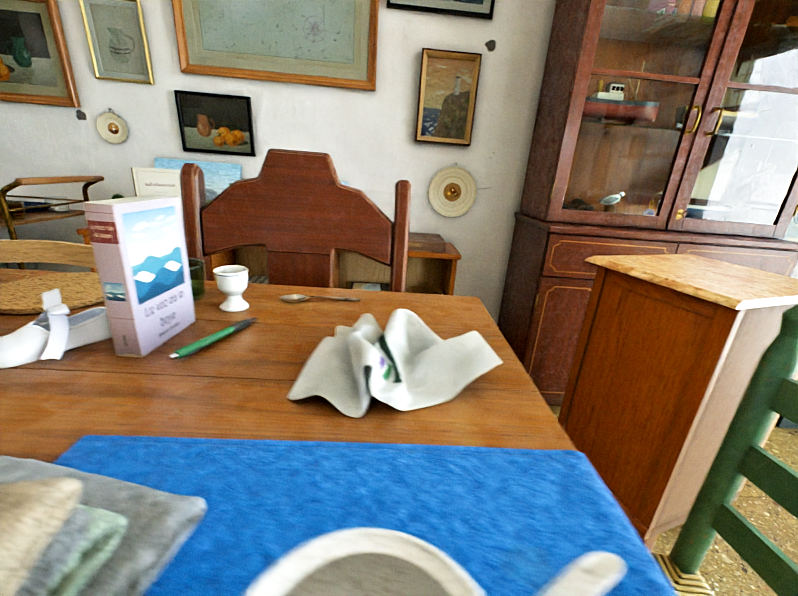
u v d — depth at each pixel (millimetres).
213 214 743
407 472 293
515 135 1605
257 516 247
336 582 185
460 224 1730
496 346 529
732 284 836
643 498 946
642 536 950
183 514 223
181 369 412
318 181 743
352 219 767
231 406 359
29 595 160
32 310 509
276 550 227
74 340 436
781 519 1189
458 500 272
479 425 361
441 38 1471
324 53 1466
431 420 362
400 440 332
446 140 1576
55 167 1581
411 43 1473
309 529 241
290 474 282
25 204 1541
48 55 1432
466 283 1832
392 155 1614
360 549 154
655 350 903
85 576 183
